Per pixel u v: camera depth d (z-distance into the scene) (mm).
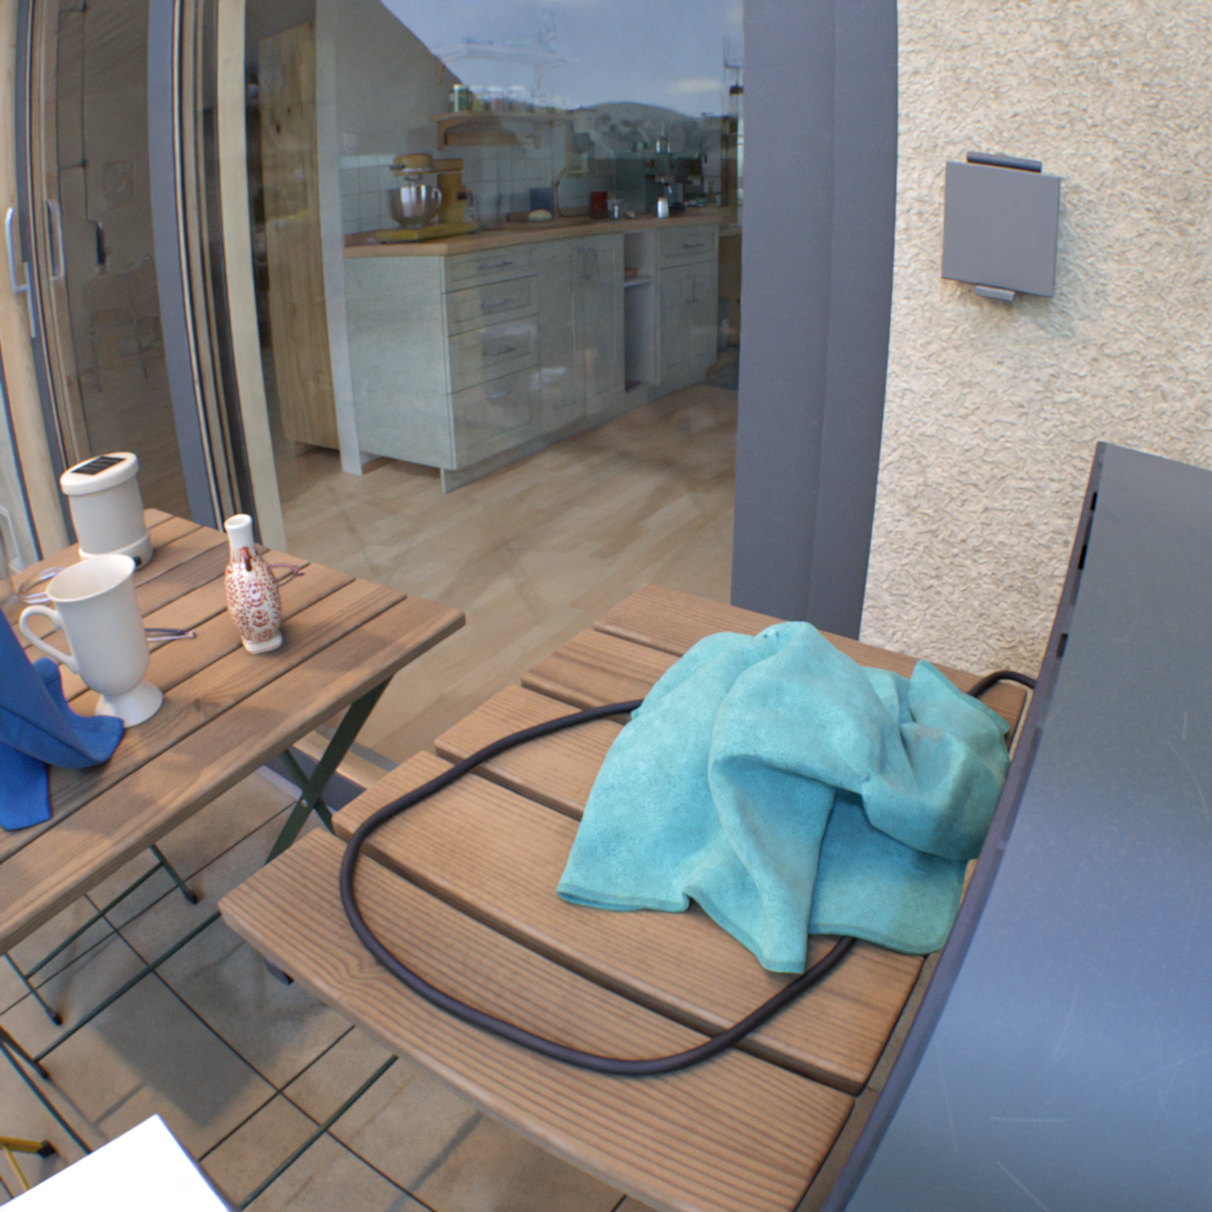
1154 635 199
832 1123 257
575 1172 955
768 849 342
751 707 361
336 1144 964
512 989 316
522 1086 275
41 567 903
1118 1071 124
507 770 440
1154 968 131
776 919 317
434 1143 985
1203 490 303
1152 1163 115
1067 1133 125
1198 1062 117
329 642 754
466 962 327
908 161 601
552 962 330
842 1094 268
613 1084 277
